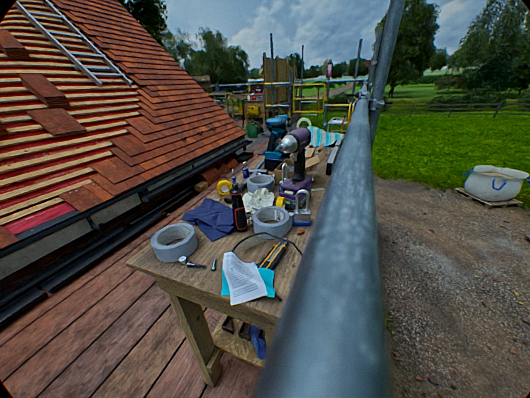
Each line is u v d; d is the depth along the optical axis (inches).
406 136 562.88
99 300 54.00
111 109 91.17
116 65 109.25
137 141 89.06
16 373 40.82
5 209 54.94
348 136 14.03
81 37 98.38
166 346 43.53
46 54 87.78
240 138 144.22
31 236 55.12
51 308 52.87
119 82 103.25
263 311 16.14
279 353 3.09
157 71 123.49
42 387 38.87
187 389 37.37
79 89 87.34
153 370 40.10
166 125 104.00
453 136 537.04
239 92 286.44
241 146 137.68
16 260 53.31
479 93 834.91
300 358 2.85
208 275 19.40
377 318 3.56
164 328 46.74
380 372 2.92
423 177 327.00
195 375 39.02
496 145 457.66
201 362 33.09
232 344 35.22
